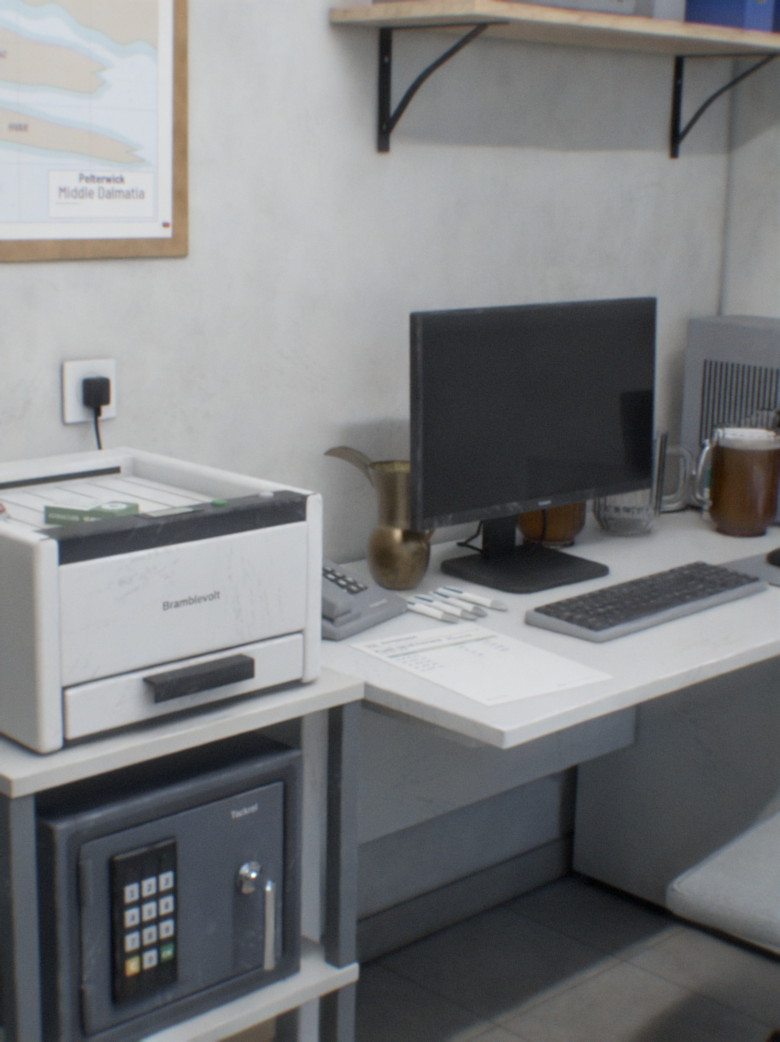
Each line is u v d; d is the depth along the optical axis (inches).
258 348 98.02
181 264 93.04
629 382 105.66
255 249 96.57
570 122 114.01
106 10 86.37
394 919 114.72
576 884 126.40
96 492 82.39
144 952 74.70
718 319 120.98
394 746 102.16
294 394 100.62
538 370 99.73
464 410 95.93
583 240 117.13
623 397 105.45
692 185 124.95
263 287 97.48
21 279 86.04
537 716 77.42
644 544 112.20
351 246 101.80
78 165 86.83
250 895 79.35
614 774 121.99
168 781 75.76
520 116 110.39
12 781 67.12
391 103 102.07
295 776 79.95
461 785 107.31
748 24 106.94
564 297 116.74
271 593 76.43
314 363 101.32
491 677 82.88
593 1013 107.34
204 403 95.90
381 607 92.23
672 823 118.68
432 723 80.97
